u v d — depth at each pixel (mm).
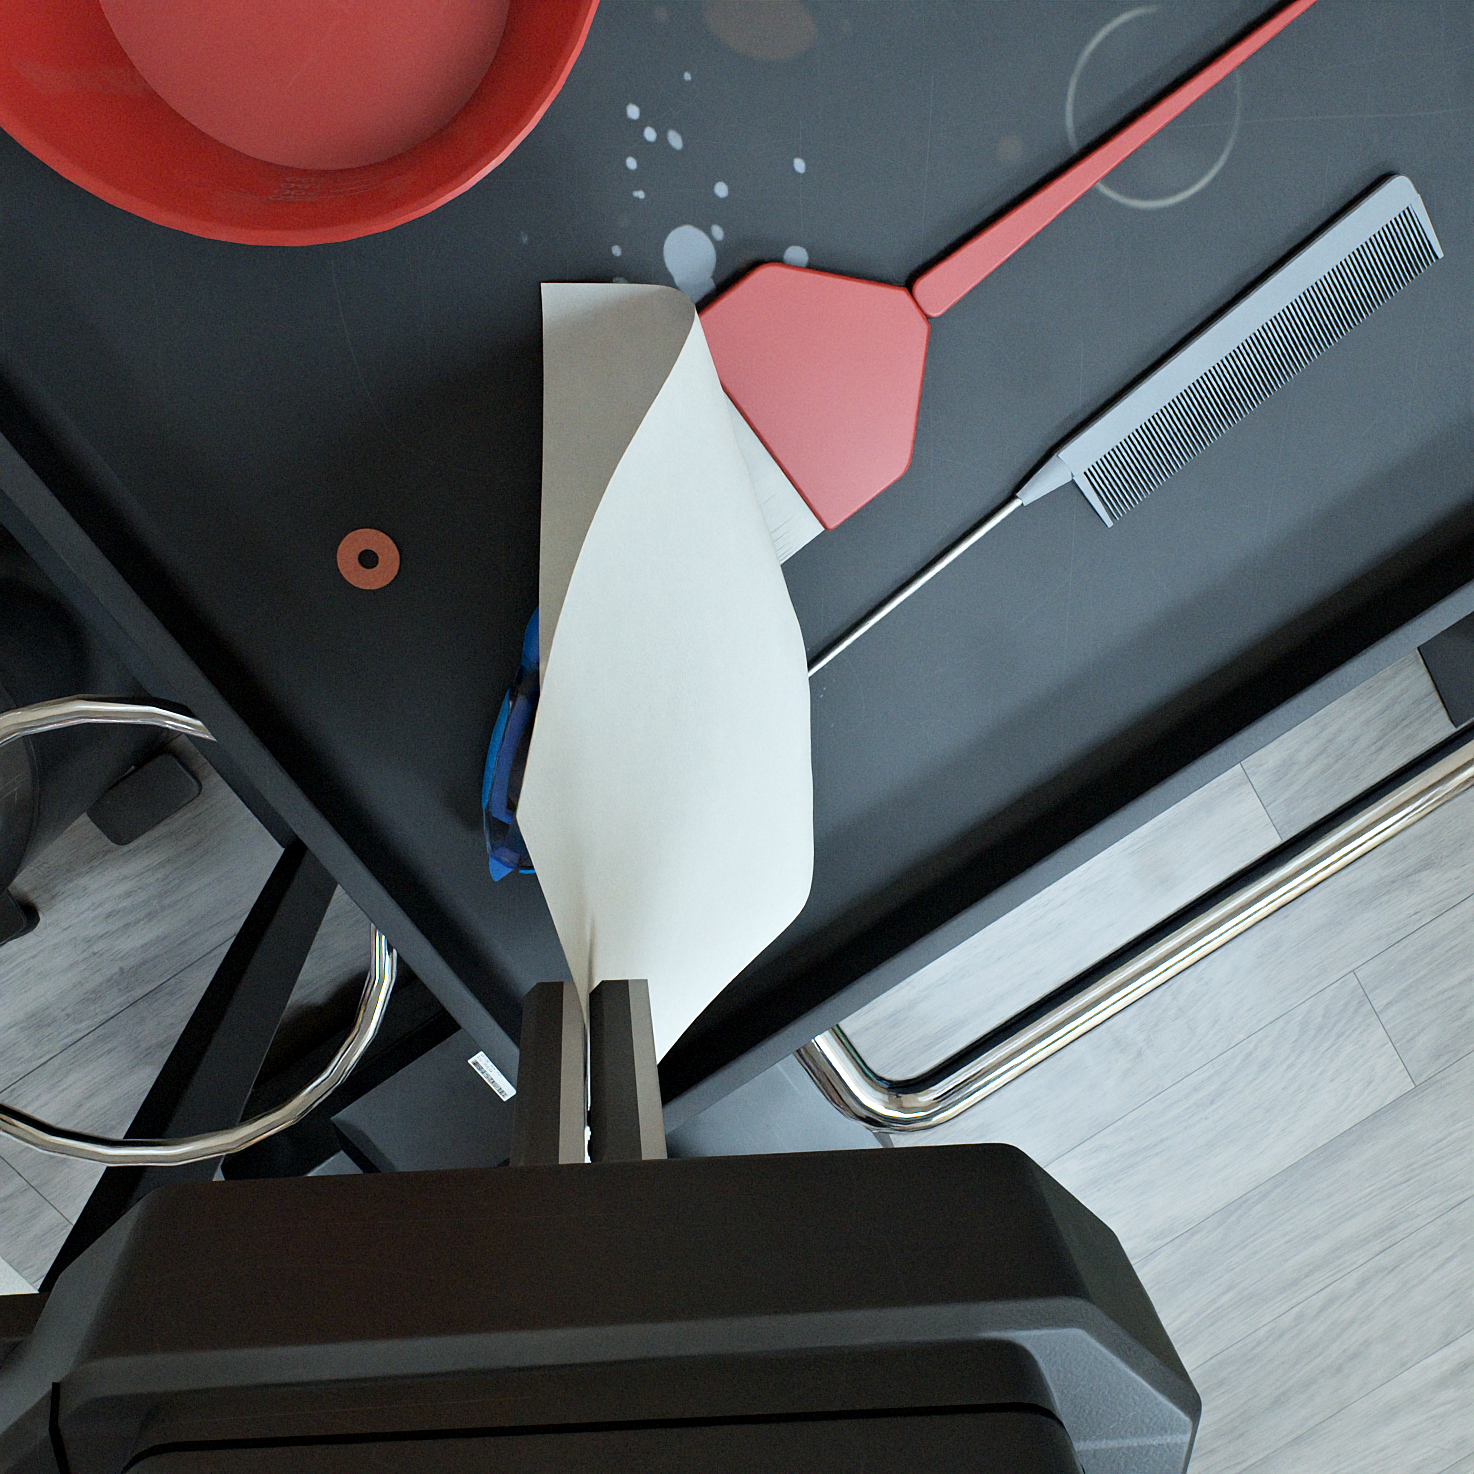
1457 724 1300
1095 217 317
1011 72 305
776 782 294
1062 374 327
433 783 335
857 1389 114
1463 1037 1428
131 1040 1222
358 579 317
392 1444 107
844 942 359
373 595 319
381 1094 1061
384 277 299
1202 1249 1464
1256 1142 1431
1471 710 1253
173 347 297
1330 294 327
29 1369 120
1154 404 328
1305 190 321
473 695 330
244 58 280
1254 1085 1409
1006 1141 1386
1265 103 314
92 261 290
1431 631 333
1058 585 342
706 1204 131
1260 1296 1495
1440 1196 1488
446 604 322
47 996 1198
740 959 316
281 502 310
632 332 301
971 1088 361
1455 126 322
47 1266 1277
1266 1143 1433
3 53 239
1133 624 348
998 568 339
